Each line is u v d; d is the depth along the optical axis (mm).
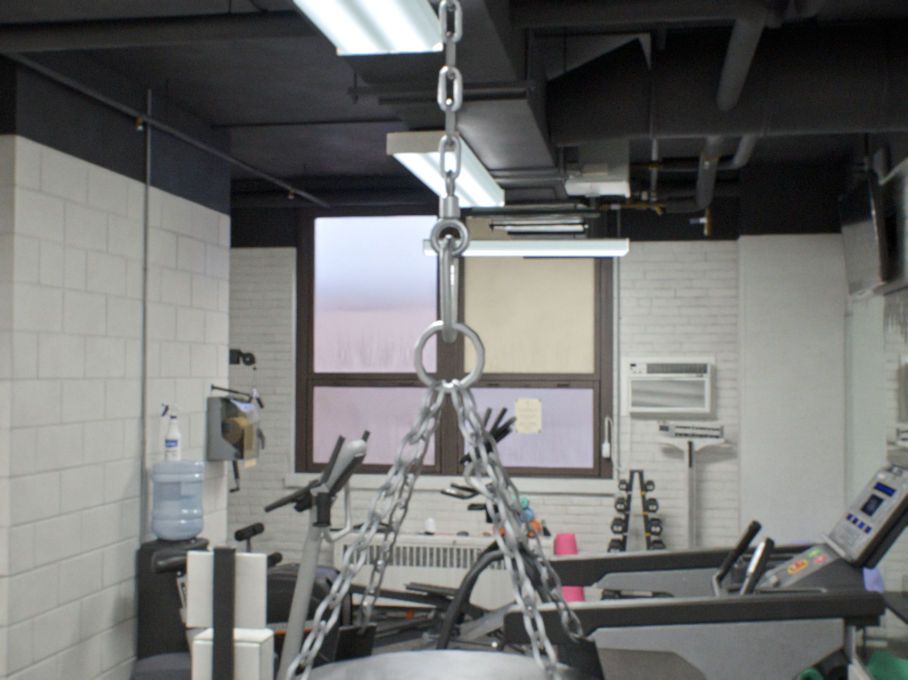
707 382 8043
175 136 6169
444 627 6288
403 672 1028
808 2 3187
